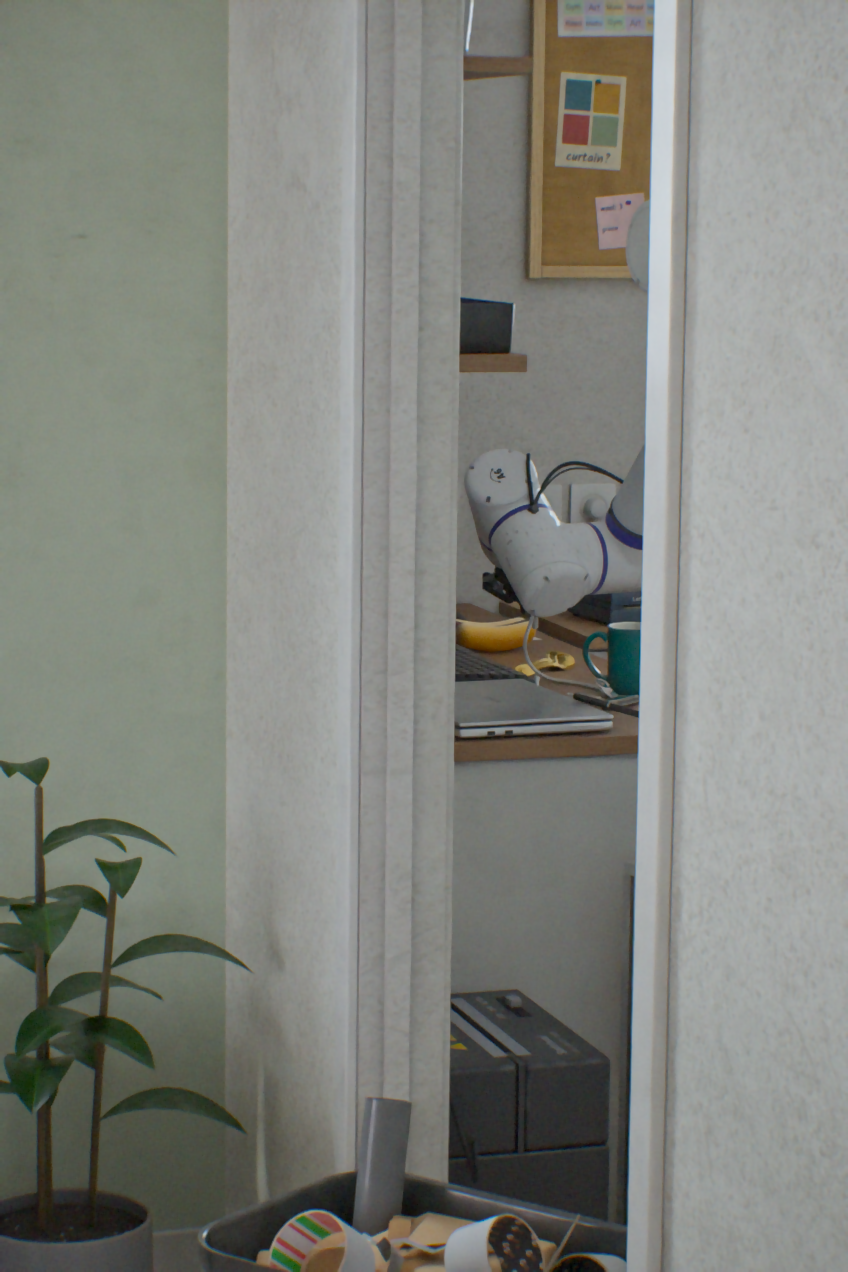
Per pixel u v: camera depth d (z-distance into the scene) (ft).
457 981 13.350
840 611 7.393
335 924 11.757
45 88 12.706
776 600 7.748
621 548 13.884
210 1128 13.556
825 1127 7.566
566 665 15.238
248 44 12.595
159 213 12.922
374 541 11.237
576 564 13.708
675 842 8.443
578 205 17.511
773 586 7.763
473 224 17.387
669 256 8.230
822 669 7.500
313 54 11.668
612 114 17.493
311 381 11.839
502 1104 12.096
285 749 12.384
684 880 8.389
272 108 12.265
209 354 13.071
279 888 12.545
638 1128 8.650
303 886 12.186
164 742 13.248
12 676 13.008
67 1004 13.280
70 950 13.251
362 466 11.216
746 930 7.995
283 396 12.242
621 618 16.713
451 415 11.279
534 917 13.417
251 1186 13.156
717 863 8.165
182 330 13.021
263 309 12.497
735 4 7.872
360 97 11.011
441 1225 9.556
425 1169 11.644
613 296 17.699
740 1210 8.089
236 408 12.975
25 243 12.771
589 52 17.404
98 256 12.870
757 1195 7.979
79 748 13.139
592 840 13.449
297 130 11.919
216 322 13.061
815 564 7.520
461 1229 9.132
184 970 13.418
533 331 17.583
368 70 10.989
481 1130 12.085
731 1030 8.110
